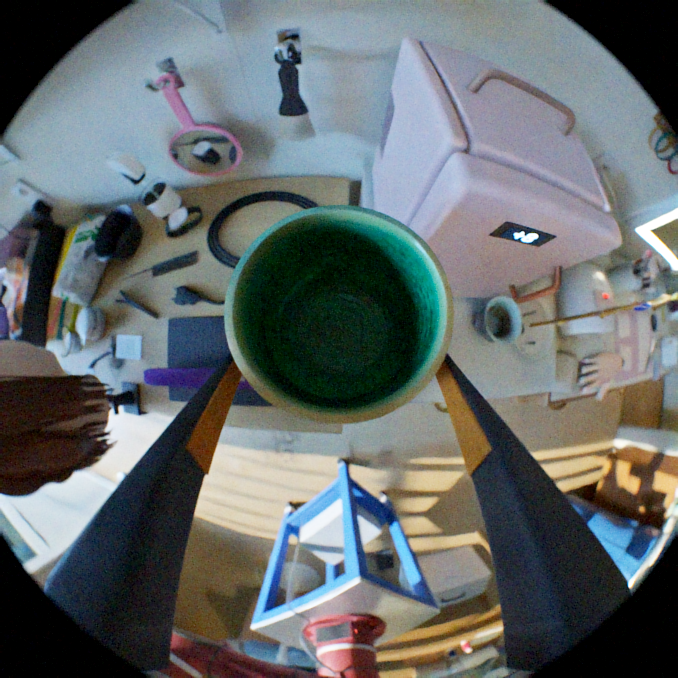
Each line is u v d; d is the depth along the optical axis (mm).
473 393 88
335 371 157
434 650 351
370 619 338
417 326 135
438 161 134
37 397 131
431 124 128
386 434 1144
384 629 333
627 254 464
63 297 341
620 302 447
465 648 318
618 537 443
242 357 99
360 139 343
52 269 399
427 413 1158
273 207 428
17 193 177
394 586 398
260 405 395
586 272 364
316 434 1135
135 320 403
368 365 157
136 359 397
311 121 303
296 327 162
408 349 142
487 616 445
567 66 88
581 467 1150
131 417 1101
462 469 1137
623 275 380
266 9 100
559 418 1175
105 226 365
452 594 766
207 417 79
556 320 309
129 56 95
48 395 148
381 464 1131
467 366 374
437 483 1128
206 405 81
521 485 50
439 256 215
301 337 161
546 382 377
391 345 156
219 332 403
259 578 1038
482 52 134
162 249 416
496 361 377
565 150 118
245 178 442
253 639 591
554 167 114
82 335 355
